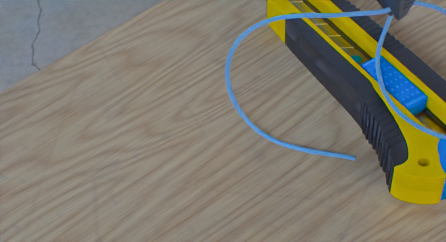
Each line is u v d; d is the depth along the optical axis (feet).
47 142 1.837
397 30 1.997
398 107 1.746
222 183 1.755
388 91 1.779
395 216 1.690
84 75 1.950
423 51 1.954
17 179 1.781
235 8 2.061
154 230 1.694
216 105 1.881
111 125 1.859
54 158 1.811
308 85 1.905
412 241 1.654
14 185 1.772
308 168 1.769
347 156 1.773
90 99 1.906
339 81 1.825
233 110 1.870
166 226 1.698
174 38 2.009
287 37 1.954
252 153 1.798
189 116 1.865
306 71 1.930
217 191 1.744
